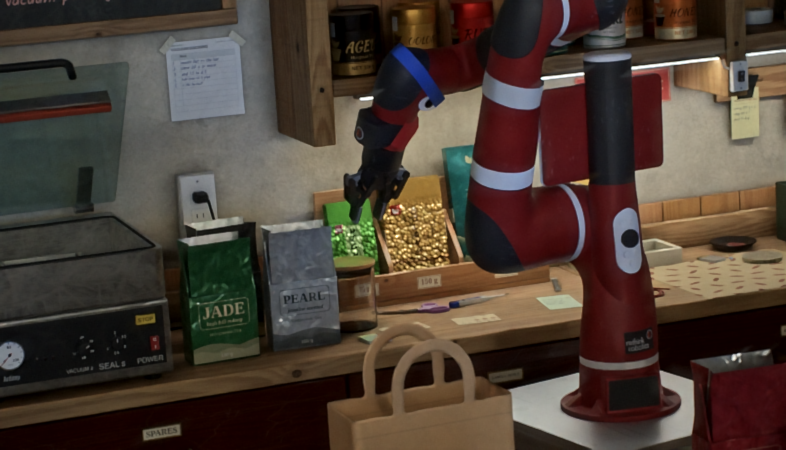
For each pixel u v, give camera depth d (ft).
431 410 8.613
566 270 14.329
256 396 12.332
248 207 13.709
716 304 13.302
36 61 12.230
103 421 12.032
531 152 11.444
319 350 12.632
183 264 12.392
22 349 11.814
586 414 11.818
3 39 12.909
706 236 14.799
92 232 12.993
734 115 14.783
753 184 14.994
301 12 12.900
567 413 11.945
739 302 13.358
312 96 12.932
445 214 13.959
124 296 11.995
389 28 13.804
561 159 11.685
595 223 11.785
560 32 11.214
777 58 14.894
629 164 11.707
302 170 13.797
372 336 12.799
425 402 8.950
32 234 12.865
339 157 13.872
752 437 9.118
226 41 13.463
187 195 13.434
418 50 12.282
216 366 12.419
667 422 11.689
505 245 11.621
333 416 8.719
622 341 11.775
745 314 13.396
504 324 12.968
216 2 13.369
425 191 13.860
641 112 11.912
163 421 12.158
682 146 14.746
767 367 9.061
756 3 14.718
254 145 13.654
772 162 15.019
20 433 11.874
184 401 12.190
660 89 11.971
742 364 9.261
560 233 11.751
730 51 13.890
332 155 13.852
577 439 11.487
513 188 11.480
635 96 11.876
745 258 14.174
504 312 13.265
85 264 11.885
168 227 13.544
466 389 8.658
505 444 8.766
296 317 12.656
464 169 13.957
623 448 11.283
